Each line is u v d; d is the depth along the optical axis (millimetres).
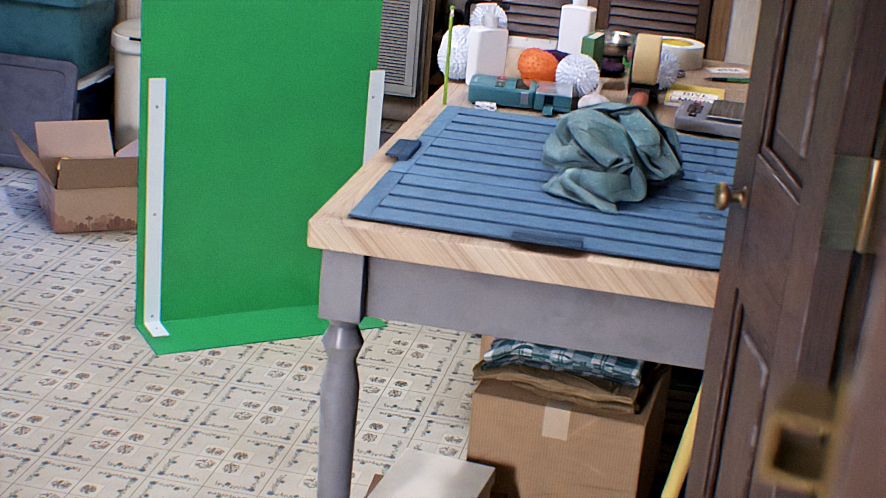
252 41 3381
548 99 2746
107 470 2846
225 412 3122
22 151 4049
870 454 280
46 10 4537
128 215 4146
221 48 3352
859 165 1314
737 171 1669
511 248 2002
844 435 282
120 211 4132
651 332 2029
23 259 3874
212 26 3322
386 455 2996
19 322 3483
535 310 2056
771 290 1490
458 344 3568
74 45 4573
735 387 1627
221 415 3107
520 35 4727
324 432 2176
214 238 3529
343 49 3497
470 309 2077
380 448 3022
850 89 1292
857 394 278
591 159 2204
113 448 2932
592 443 2585
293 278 3674
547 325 2060
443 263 2020
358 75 3542
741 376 1604
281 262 3640
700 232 2109
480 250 2002
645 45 2774
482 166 2343
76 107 4576
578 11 3171
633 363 2619
